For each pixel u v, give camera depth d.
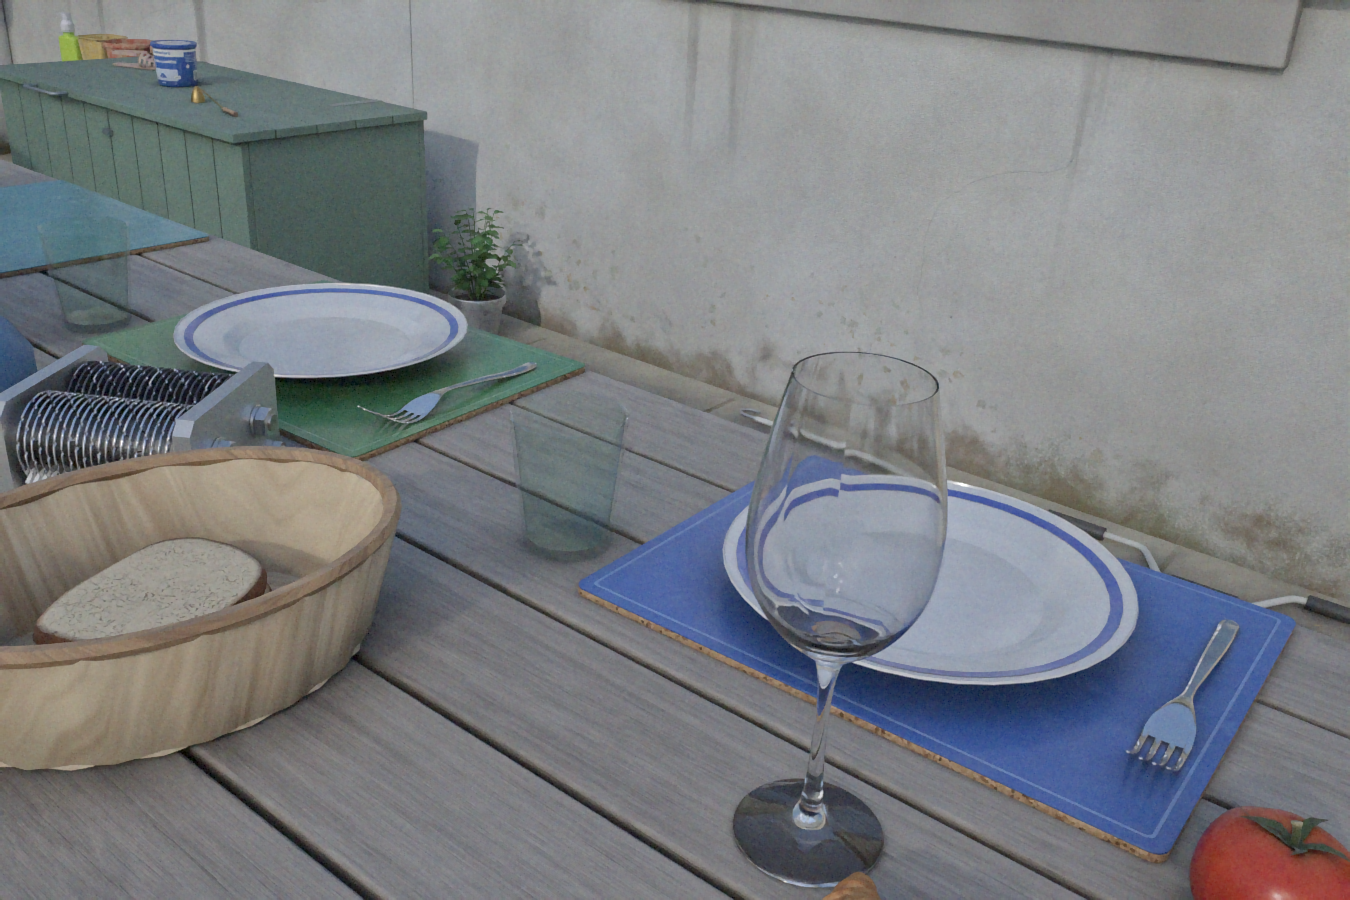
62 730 0.560
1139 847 0.562
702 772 0.602
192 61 3.291
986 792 0.600
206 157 2.902
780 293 2.886
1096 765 0.614
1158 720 0.641
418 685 0.654
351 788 0.577
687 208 2.987
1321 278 2.140
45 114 3.345
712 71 2.822
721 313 3.017
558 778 0.594
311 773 0.585
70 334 1.105
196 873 0.523
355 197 3.087
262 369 0.856
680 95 2.900
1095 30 2.224
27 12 4.771
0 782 0.568
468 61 3.315
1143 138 2.260
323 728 0.616
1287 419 2.246
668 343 3.157
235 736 0.607
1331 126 2.062
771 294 2.903
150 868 0.524
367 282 3.198
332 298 1.170
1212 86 2.160
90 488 0.687
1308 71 2.059
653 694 0.658
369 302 1.168
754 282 2.925
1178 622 0.744
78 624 0.604
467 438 0.946
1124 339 2.395
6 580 0.655
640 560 0.776
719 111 2.843
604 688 0.660
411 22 3.412
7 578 0.655
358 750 0.602
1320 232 2.120
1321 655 0.730
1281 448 2.268
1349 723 0.669
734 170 2.865
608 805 0.577
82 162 3.293
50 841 0.535
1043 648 0.683
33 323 1.125
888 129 2.583
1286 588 2.312
